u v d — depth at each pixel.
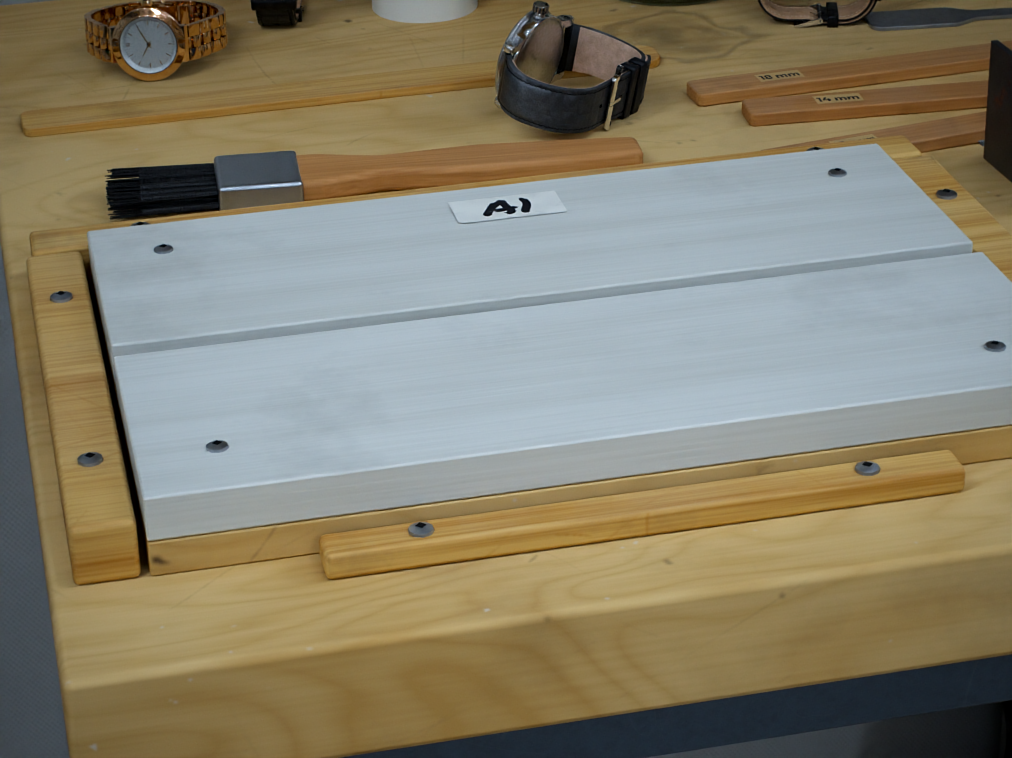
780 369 0.811
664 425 0.779
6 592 1.376
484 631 0.734
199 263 0.893
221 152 1.056
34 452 0.830
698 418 0.783
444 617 0.736
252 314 0.855
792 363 0.815
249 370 0.818
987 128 1.024
